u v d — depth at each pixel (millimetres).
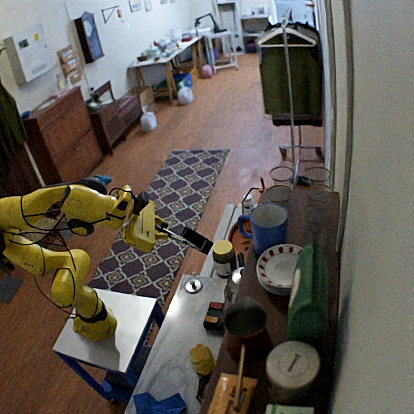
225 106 4934
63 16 3475
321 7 1754
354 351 336
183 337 1142
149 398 960
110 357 1301
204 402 525
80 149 3757
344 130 729
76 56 3870
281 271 691
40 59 3089
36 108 3308
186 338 1137
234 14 7012
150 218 1000
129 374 1269
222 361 585
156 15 5738
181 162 3849
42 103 3410
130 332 1391
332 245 754
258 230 711
